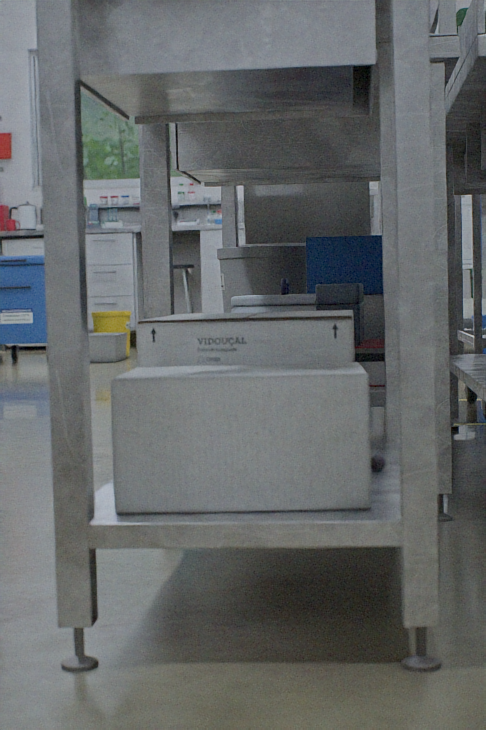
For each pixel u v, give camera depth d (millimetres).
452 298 3634
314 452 1455
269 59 1501
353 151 2733
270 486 1460
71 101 1390
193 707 1297
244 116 1961
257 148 2751
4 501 2623
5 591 1826
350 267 3301
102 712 1288
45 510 2502
